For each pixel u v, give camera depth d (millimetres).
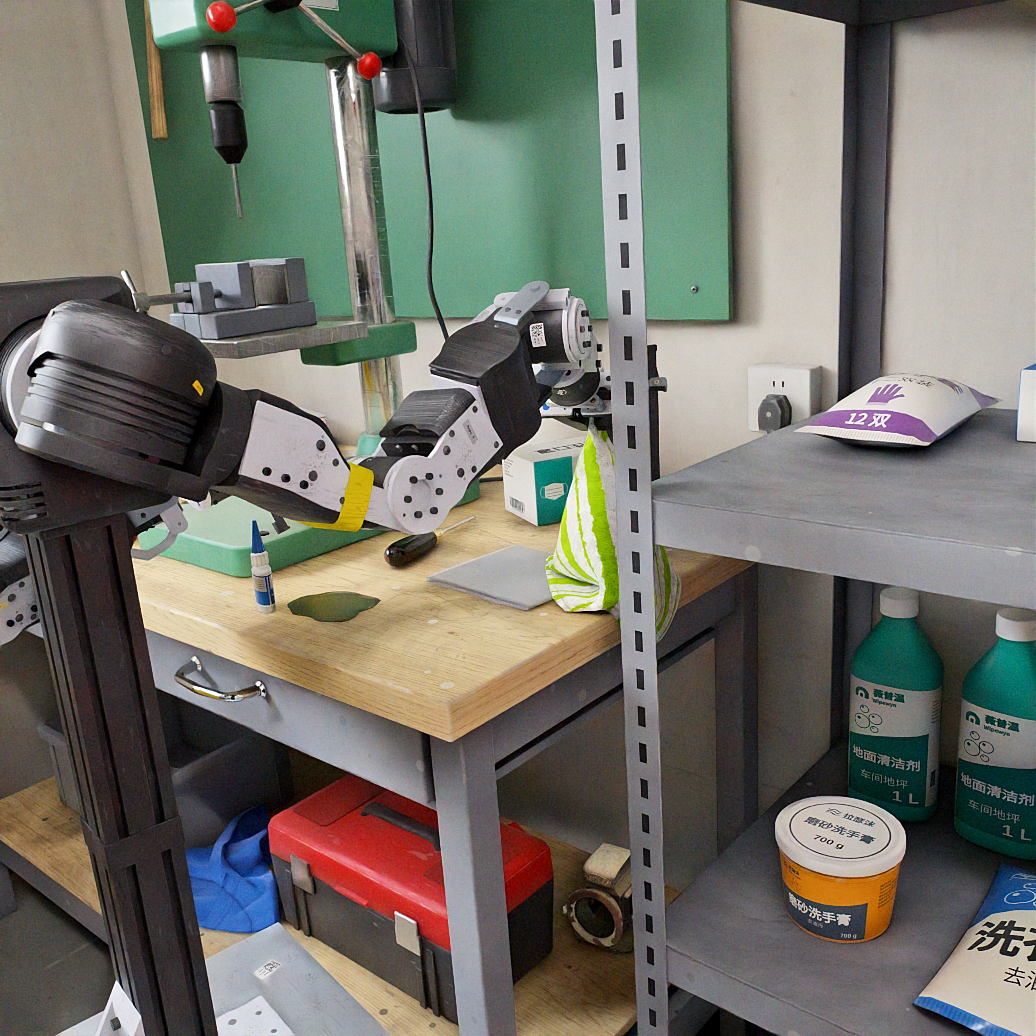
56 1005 1805
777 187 1269
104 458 599
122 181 2181
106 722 804
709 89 1260
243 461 670
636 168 818
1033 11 1048
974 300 1155
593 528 1032
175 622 1127
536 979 1438
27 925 2025
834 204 1229
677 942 1028
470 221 1561
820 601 1378
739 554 851
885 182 1179
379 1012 1398
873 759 1198
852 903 990
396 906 1375
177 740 2160
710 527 862
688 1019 1409
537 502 1324
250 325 1246
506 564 1173
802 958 995
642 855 1009
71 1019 1769
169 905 865
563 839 1832
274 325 1272
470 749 964
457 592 1116
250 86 1808
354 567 1223
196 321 1234
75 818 1928
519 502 1369
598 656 1123
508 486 1394
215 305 1276
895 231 1192
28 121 2021
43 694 2200
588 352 911
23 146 2020
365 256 1405
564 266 1469
